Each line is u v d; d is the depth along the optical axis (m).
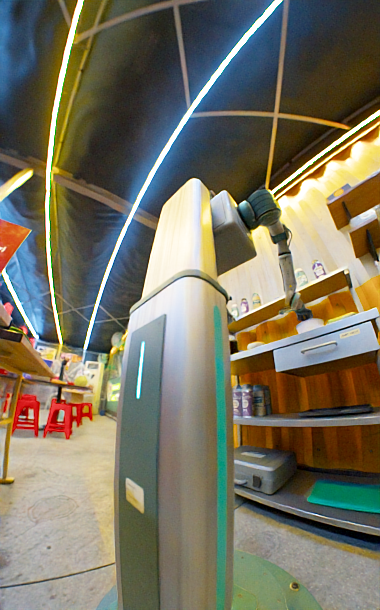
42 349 5.194
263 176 1.438
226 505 0.159
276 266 1.321
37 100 0.566
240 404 0.930
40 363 0.631
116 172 1.241
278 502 0.526
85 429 2.605
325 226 1.024
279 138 1.042
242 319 1.251
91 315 4.667
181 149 1.186
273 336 1.238
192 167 1.325
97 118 0.826
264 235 1.501
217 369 0.209
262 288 1.410
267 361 0.936
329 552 0.320
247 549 0.410
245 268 1.662
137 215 1.686
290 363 0.650
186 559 0.112
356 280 0.828
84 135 0.917
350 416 0.468
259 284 1.436
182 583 0.101
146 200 1.613
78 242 2.083
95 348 6.521
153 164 1.306
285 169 1.339
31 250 2.111
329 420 0.484
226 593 0.114
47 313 4.174
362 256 0.780
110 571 0.295
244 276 1.660
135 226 1.937
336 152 0.896
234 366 1.046
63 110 0.715
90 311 4.439
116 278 3.162
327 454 0.744
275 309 1.104
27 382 2.082
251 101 0.789
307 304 1.076
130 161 1.194
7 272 2.554
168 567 0.112
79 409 2.862
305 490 0.578
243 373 1.287
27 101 0.537
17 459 0.892
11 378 1.669
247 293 1.580
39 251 2.189
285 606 0.144
